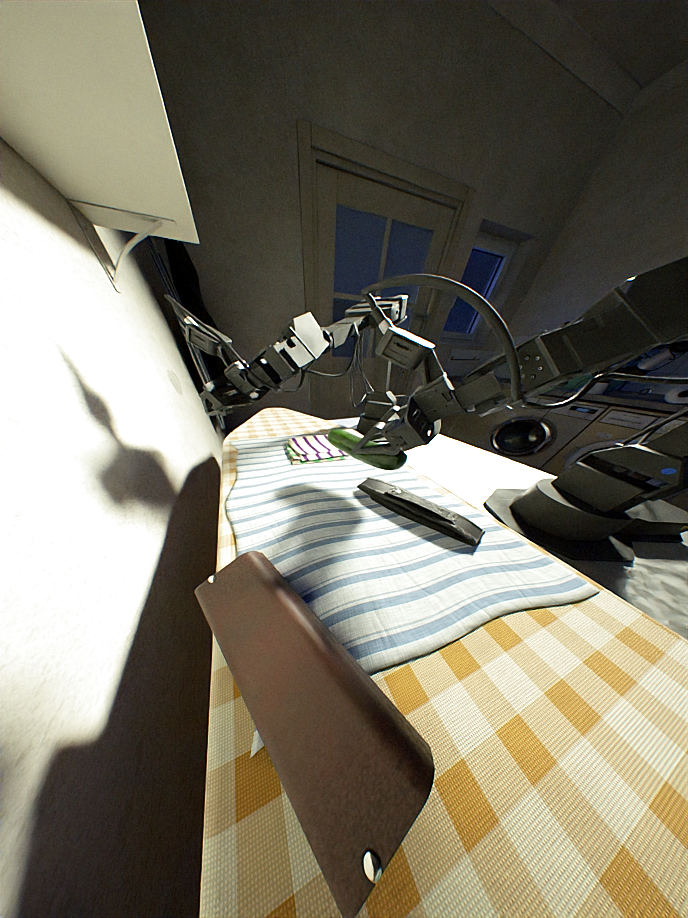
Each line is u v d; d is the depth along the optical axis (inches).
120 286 18.60
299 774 3.69
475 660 6.14
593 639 6.70
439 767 4.52
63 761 5.61
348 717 4.02
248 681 4.73
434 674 5.84
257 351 58.90
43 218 11.31
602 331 5.75
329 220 45.86
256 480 14.19
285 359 11.30
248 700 4.53
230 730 4.87
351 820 3.28
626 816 4.10
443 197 48.83
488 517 11.70
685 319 5.39
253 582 6.29
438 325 70.97
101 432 10.76
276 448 19.02
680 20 36.74
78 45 6.78
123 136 9.67
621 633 6.87
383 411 26.63
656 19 36.72
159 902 6.87
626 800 4.25
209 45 29.99
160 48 29.13
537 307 71.75
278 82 33.43
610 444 49.99
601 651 6.43
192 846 8.72
